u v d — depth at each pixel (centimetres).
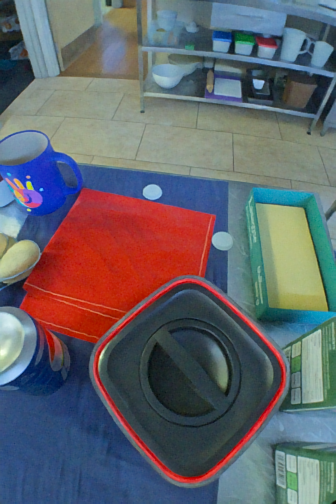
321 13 135.3
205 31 200.1
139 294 33.3
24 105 227.0
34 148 38.9
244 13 147.0
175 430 18.7
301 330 31.6
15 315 19.8
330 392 18.5
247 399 19.9
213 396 19.9
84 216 40.1
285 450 22.1
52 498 21.5
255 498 22.0
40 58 241.3
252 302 33.6
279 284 33.0
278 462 22.9
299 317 30.5
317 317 30.1
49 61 245.4
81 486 22.4
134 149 191.7
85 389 27.5
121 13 402.6
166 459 17.3
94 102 228.6
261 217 39.0
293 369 25.5
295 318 30.9
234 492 22.5
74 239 37.7
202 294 24.5
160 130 205.7
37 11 205.5
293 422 26.0
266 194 40.1
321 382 20.0
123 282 34.2
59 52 249.7
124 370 21.0
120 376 20.7
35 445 24.2
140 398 19.9
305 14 138.6
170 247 37.3
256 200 41.4
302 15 139.6
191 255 36.8
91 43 308.1
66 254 36.2
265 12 144.1
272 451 24.5
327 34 190.7
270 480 23.0
